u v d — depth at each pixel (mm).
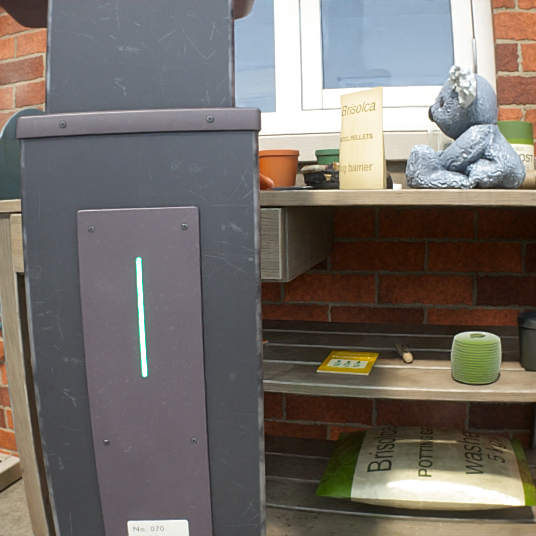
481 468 959
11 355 1015
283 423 1426
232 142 388
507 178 811
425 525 943
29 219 378
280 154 1171
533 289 1229
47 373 390
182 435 403
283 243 855
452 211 1263
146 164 383
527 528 890
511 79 1193
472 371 830
